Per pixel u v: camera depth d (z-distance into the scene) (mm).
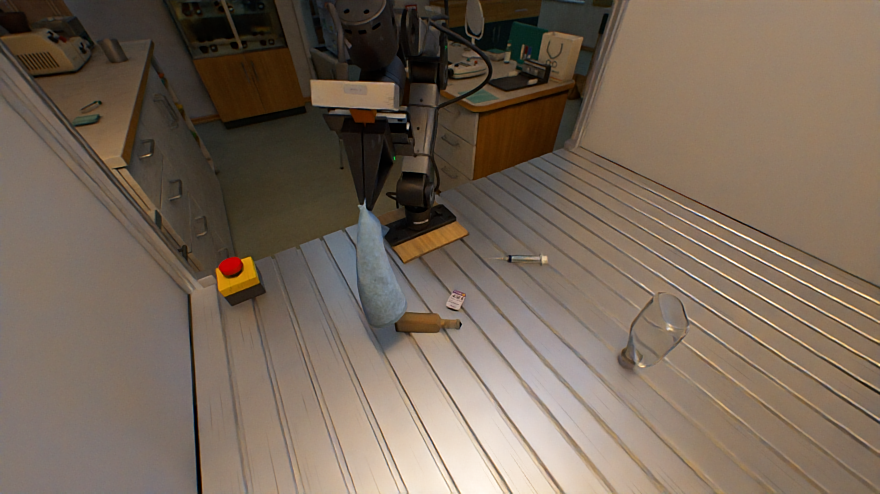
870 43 547
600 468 427
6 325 266
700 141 808
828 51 587
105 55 1596
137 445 349
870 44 547
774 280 660
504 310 615
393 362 541
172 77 2899
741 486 411
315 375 528
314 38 5190
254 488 417
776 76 655
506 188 926
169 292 580
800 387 501
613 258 713
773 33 636
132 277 482
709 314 602
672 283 659
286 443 459
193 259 1064
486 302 630
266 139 2910
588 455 438
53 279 334
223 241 1547
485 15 3753
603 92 972
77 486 266
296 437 460
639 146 941
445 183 2008
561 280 668
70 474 264
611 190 910
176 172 1264
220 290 595
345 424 471
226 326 612
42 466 246
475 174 1724
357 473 427
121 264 469
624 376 518
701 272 679
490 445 449
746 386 503
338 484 419
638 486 412
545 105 1691
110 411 333
